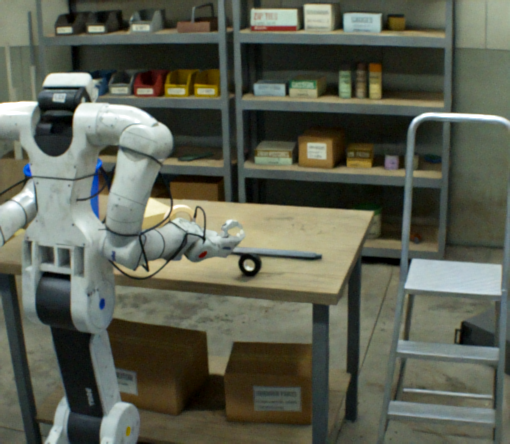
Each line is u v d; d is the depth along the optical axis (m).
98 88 4.931
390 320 4.131
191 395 3.049
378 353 3.810
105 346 2.172
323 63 4.937
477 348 2.596
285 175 4.756
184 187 5.025
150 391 2.946
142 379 2.940
